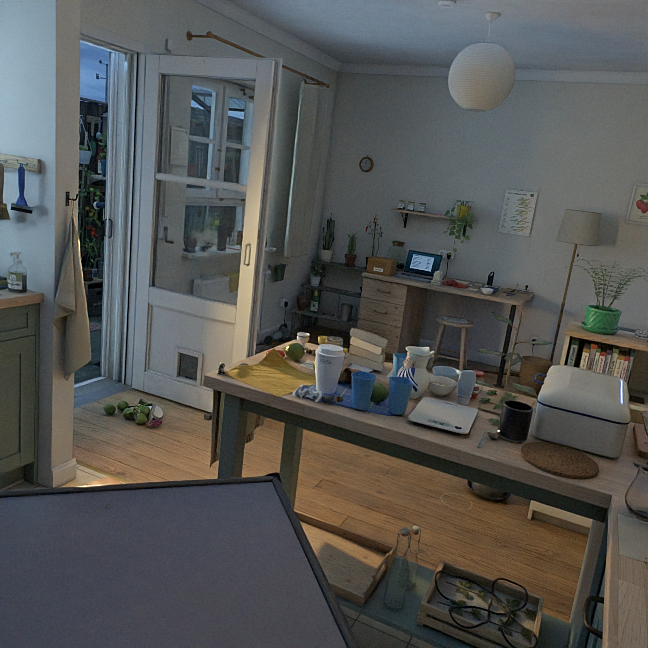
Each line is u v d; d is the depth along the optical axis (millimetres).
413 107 5728
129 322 4105
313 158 5474
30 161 2541
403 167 5859
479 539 2852
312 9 4130
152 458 3235
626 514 1362
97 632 650
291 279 5987
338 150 6115
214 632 667
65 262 2575
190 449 3384
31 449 2802
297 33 4888
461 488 3317
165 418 3745
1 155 2607
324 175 6169
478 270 5710
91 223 6121
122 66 3824
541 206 5388
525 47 4475
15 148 2591
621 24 3682
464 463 1593
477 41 4458
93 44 3548
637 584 1113
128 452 3269
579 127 5164
